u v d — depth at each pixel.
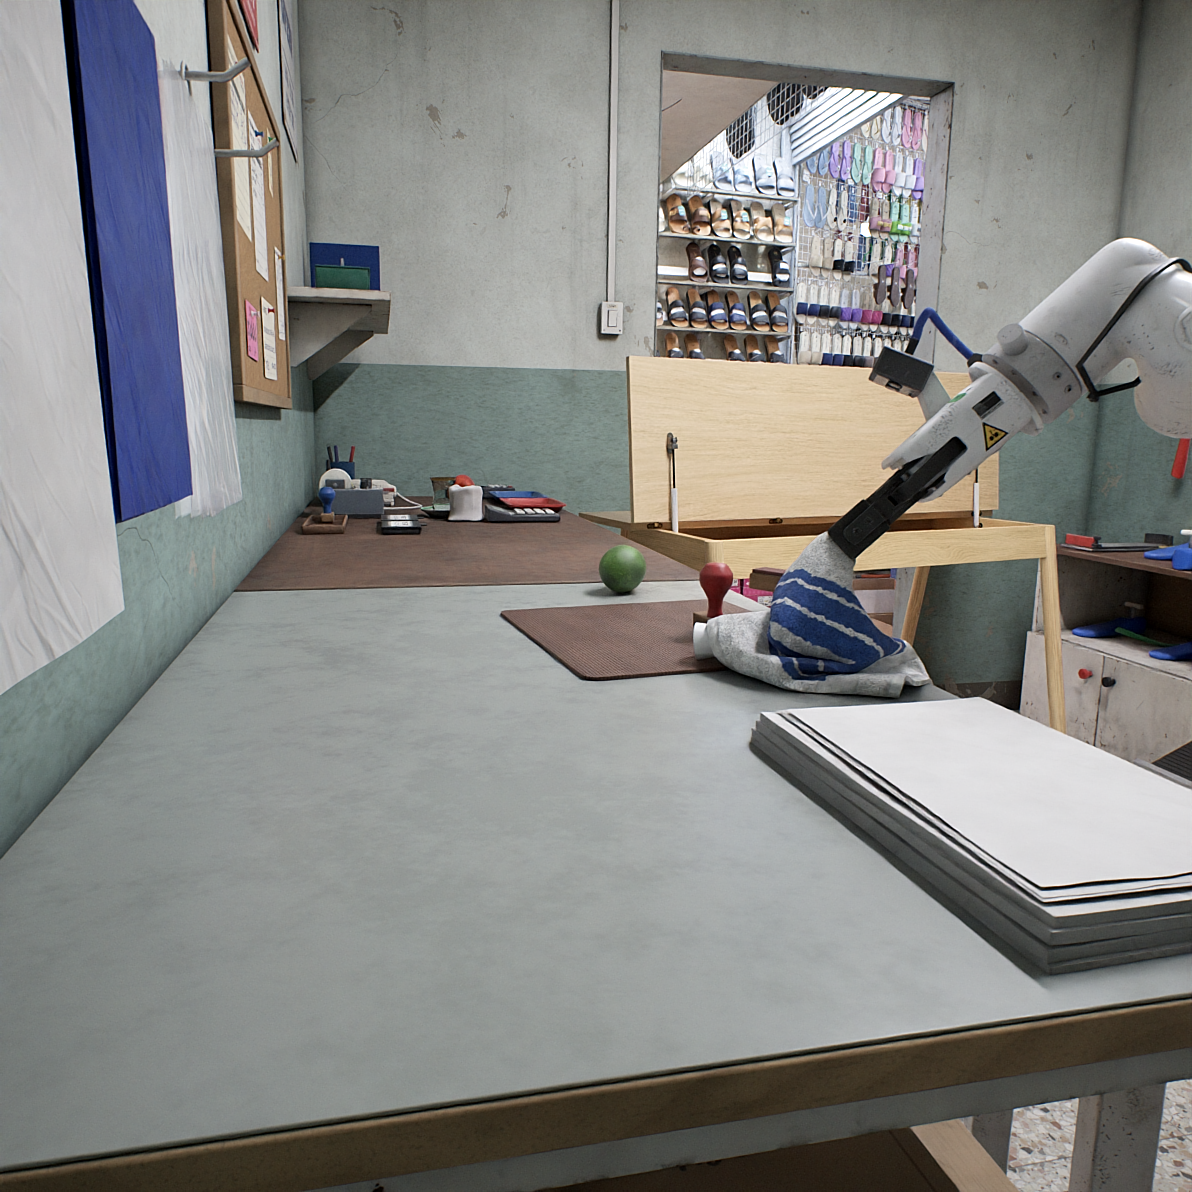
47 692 0.512
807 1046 0.306
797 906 0.396
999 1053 0.321
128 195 0.511
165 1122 0.269
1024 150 2.990
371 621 0.958
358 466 2.699
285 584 1.171
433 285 2.659
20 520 0.334
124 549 0.672
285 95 1.980
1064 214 3.060
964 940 0.372
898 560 2.243
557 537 1.710
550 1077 0.290
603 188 2.717
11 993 0.329
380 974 0.343
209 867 0.424
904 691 0.727
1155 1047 0.337
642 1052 0.302
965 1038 0.317
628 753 0.580
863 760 0.503
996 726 0.566
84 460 0.408
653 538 2.247
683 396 2.226
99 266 0.462
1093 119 3.024
